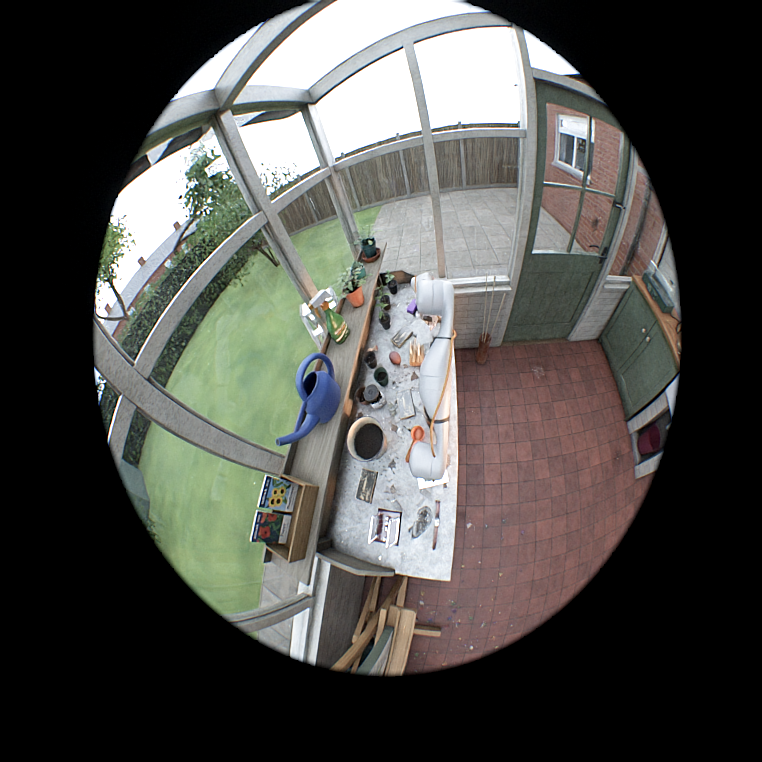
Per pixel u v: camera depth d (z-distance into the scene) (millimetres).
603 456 881
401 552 533
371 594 595
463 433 1508
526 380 1574
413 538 558
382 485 713
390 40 432
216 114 272
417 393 924
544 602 432
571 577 449
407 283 1449
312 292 822
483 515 1080
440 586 838
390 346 1141
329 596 579
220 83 200
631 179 409
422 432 800
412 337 1135
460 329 1796
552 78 326
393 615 412
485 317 1625
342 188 1091
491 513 1068
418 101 661
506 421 1439
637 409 738
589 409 1163
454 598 747
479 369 1804
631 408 823
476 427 1501
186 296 312
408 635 334
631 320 893
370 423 818
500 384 1646
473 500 1172
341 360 744
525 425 1357
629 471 637
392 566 504
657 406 499
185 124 194
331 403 589
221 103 252
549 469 1075
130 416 149
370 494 682
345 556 537
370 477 726
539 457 1165
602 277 1005
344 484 748
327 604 542
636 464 602
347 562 490
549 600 420
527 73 378
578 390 1305
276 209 596
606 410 1066
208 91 193
